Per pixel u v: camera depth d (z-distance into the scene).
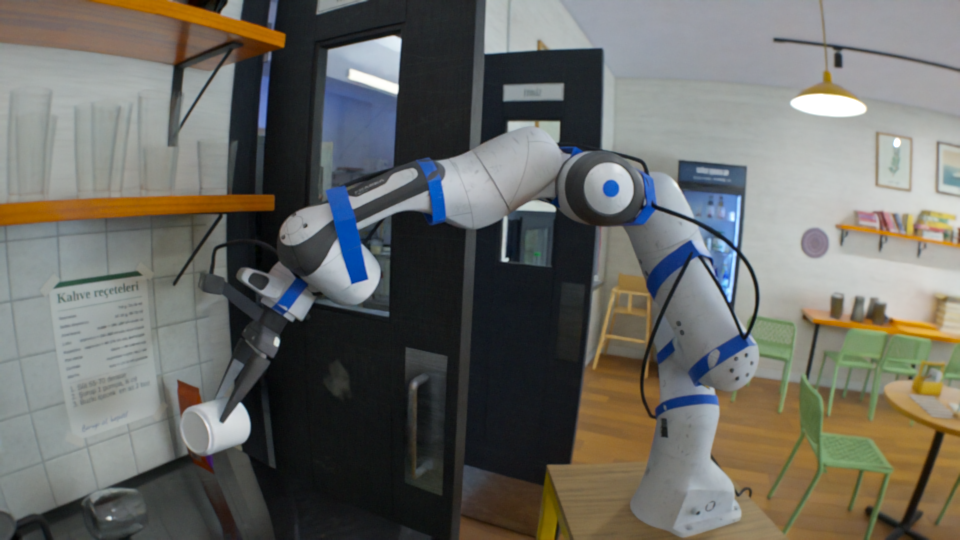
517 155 0.656
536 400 1.940
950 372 2.819
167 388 0.893
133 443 0.819
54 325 0.659
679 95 4.232
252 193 1.052
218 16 0.635
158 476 0.837
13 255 0.578
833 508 2.019
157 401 0.871
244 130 0.990
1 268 0.560
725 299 0.641
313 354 1.048
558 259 1.818
